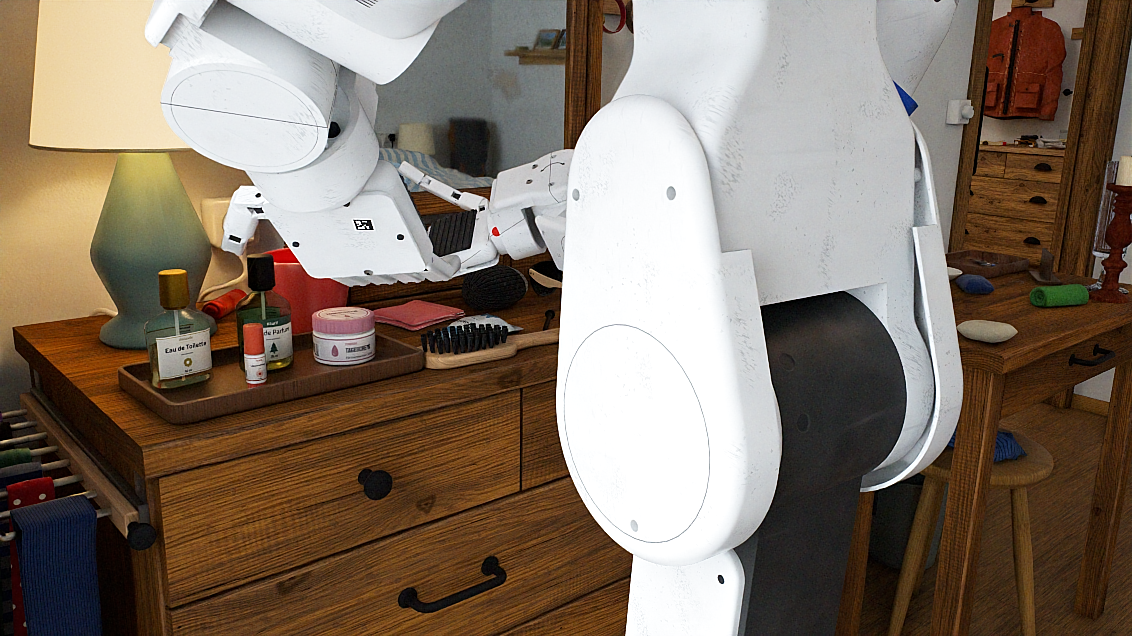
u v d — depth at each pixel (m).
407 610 1.023
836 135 0.538
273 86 0.425
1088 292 1.945
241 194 0.560
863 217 0.561
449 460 1.019
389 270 0.598
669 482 0.513
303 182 0.490
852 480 0.596
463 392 0.997
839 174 0.543
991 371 1.494
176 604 0.847
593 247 0.538
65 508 0.832
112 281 1.049
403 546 1.002
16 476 0.926
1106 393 3.458
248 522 0.877
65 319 1.202
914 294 0.621
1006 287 1.975
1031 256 5.893
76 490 1.062
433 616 1.049
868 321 0.581
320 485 0.920
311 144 0.459
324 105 0.444
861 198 0.558
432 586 1.039
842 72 0.536
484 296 1.243
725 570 0.565
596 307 0.543
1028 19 5.969
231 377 0.957
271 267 0.958
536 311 1.273
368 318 1.007
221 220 1.265
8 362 1.169
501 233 1.020
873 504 1.668
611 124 0.511
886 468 0.657
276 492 0.890
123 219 1.036
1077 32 5.836
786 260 0.522
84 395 0.915
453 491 1.032
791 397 0.517
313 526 0.924
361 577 0.974
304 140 0.457
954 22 2.470
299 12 0.387
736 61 0.492
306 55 0.437
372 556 0.978
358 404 0.915
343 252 0.581
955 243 2.691
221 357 0.998
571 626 1.205
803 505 0.569
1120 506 2.085
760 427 0.483
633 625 0.645
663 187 0.485
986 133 6.445
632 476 0.538
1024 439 1.985
